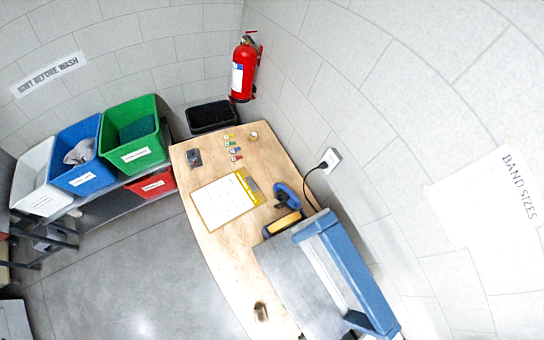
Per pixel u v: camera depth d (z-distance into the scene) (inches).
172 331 39.13
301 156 37.12
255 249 22.76
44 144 19.22
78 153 25.22
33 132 15.15
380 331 14.07
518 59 5.10
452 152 13.38
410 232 21.17
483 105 9.23
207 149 33.76
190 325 42.22
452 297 17.16
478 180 11.87
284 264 23.09
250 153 36.54
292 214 25.99
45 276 23.69
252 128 39.57
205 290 48.99
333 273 24.54
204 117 54.35
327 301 22.48
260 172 35.39
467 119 10.95
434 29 9.21
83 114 25.63
